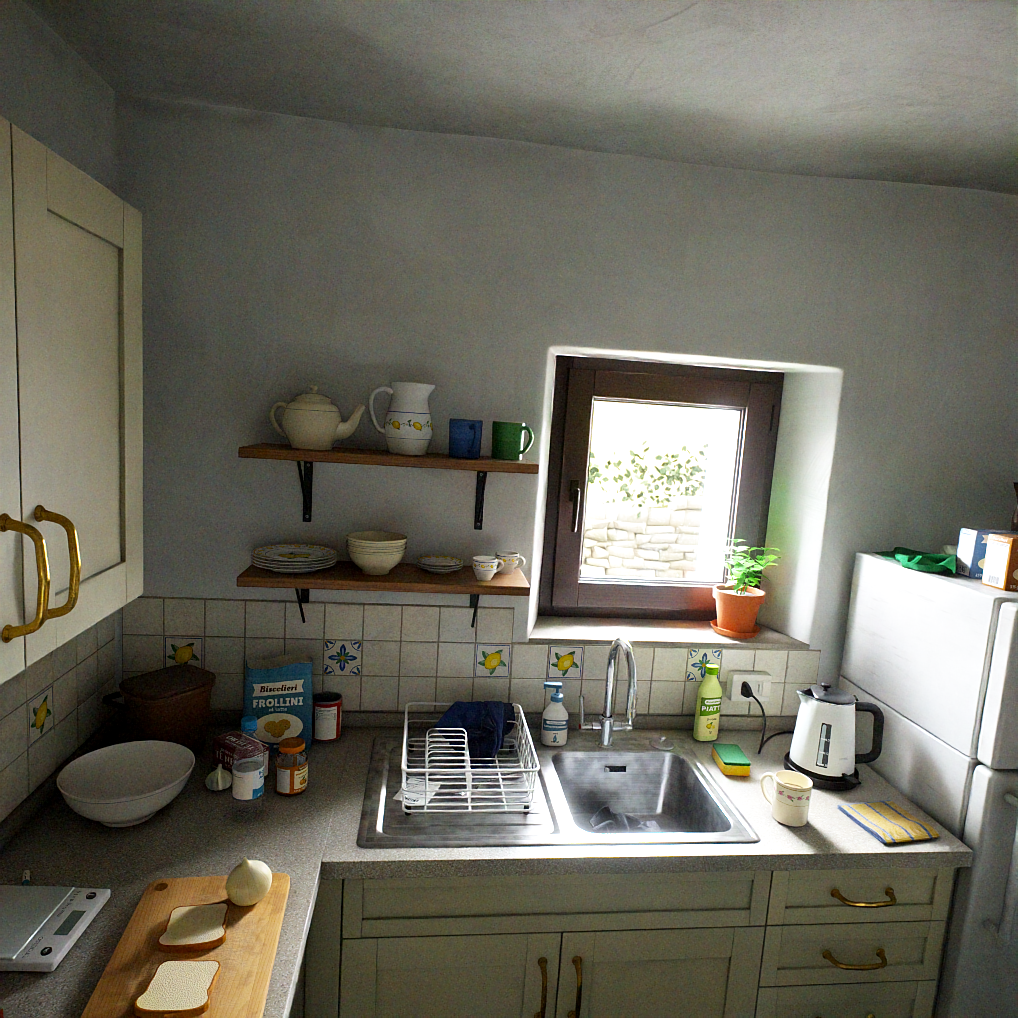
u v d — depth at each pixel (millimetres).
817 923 1565
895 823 1617
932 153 1733
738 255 1918
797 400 2166
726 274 1921
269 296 1786
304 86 1585
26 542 842
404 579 1731
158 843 1389
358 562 1731
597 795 1902
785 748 1994
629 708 1709
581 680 2025
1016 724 1517
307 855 1382
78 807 1364
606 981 1523
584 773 1893
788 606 2187
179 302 1760
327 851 1399
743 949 1545
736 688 2044
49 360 873
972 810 1574
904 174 1892
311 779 1663
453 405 1876
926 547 2104
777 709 2110
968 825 1584
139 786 1544
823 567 2077
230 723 1905
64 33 1417
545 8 1230
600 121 1665
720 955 1541
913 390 2037
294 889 1283
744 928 1538
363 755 1794
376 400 1852
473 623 1941
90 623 1016
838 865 1511
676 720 2066
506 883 1454
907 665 1806
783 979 1569
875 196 1938
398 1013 1473
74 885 1256
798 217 1922
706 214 1891
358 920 1424
